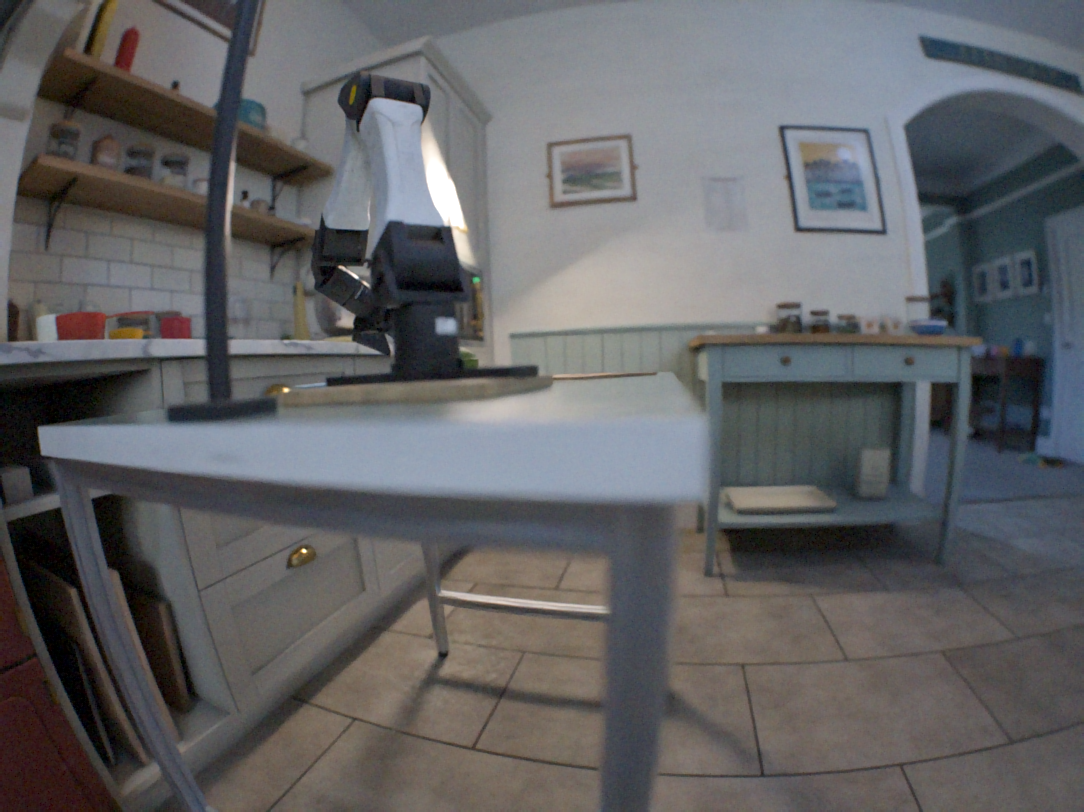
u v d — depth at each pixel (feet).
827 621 3.992
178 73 3.396
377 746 2.814
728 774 2.379
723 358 5.033
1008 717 1.995
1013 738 1.794
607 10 6.265
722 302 6.620
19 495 1.457
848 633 3.703
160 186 3.016
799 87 5.692
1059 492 5.965
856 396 6.208
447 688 3.558
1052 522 4.855
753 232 6.330
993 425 10.170
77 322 1.714
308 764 2.549
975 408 11.199
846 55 5.321
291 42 4.902
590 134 6.744
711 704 3.121
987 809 1.393
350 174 1.865
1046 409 8.729
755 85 5.892
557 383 1.839
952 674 2.695
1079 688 1.859
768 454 6.705
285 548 3.198
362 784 2.428
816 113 5.703
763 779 2.270
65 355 1.557
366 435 0.694
